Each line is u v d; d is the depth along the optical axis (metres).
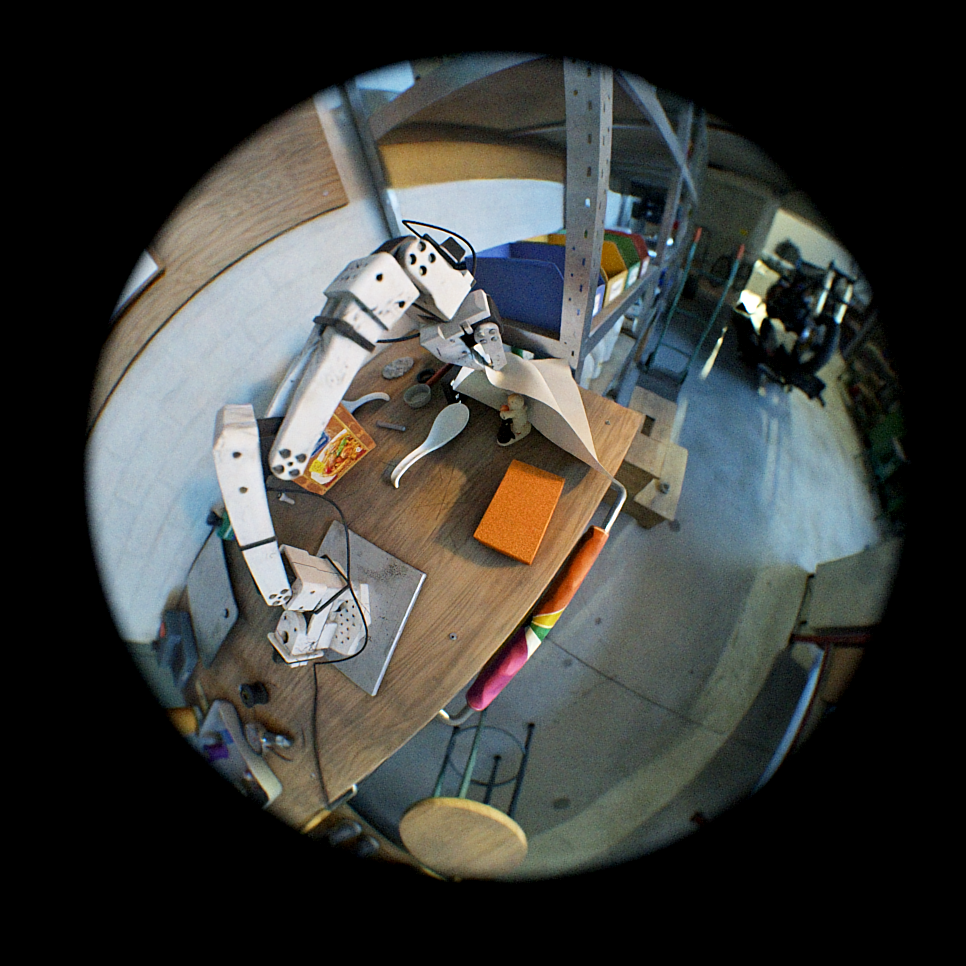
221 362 0.227
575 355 0.356
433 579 0.243
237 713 0.125
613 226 0.905
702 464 1.139
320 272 0.291
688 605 0.803
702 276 3.084
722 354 1.652
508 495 0.246
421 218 0.358
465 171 0.324
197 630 0.174
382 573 0.241
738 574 0.803
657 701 0.611
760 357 1.238
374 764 0.126
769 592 0.700
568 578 0.275
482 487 0.293
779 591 0.679
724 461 1.123
